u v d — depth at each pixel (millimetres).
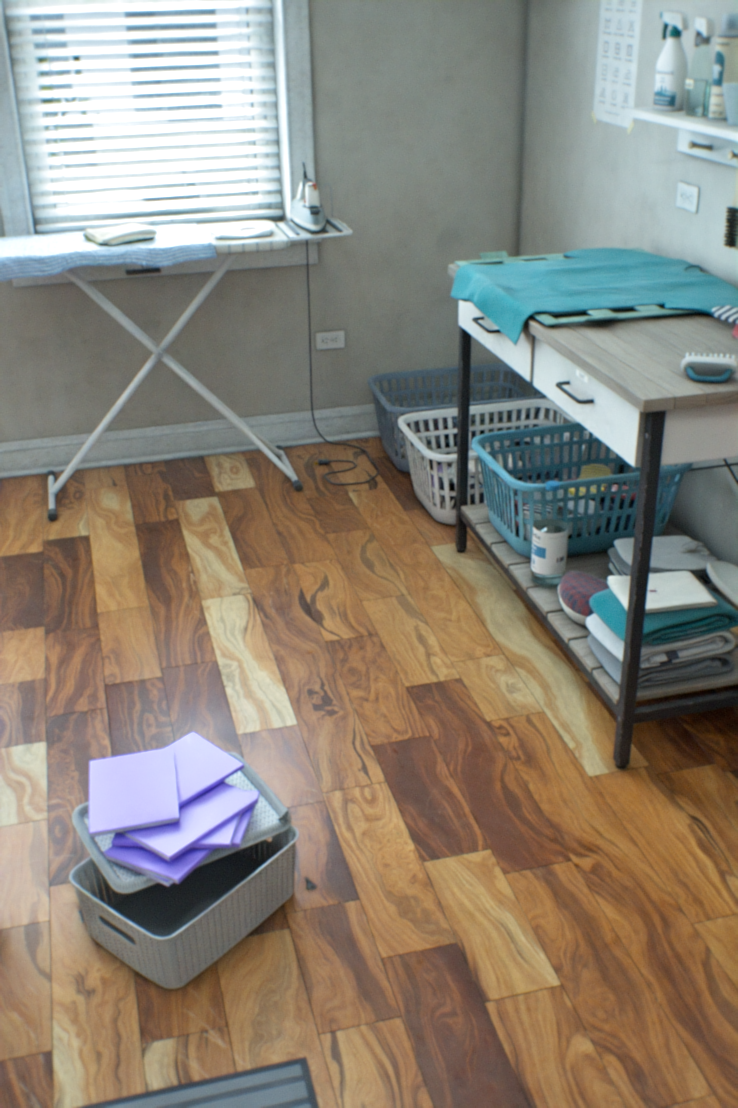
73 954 2177
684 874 2342
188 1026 2022
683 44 3080
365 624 3266
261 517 3920
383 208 4219
